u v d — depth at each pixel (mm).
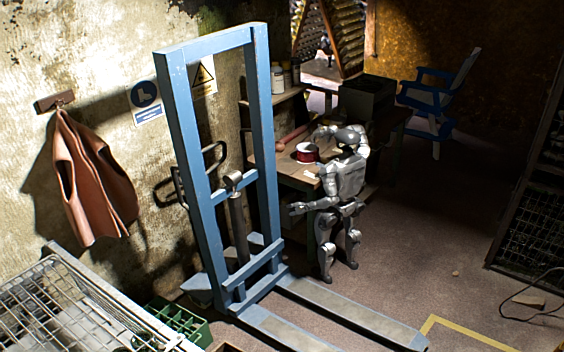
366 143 2455
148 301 2630
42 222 1808
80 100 1729
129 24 1755
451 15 4370
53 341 1749
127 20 1735
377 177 3708
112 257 2244
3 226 1656
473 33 4347
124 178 1909
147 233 2389
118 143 1986
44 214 1802
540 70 4128
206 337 2487
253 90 2047
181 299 2878
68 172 1732
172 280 2746
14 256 1751
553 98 2058
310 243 2978
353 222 2803
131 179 2141
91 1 1529
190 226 2675
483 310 2689
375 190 3562
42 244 1850
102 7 1595
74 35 1578
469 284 2894
